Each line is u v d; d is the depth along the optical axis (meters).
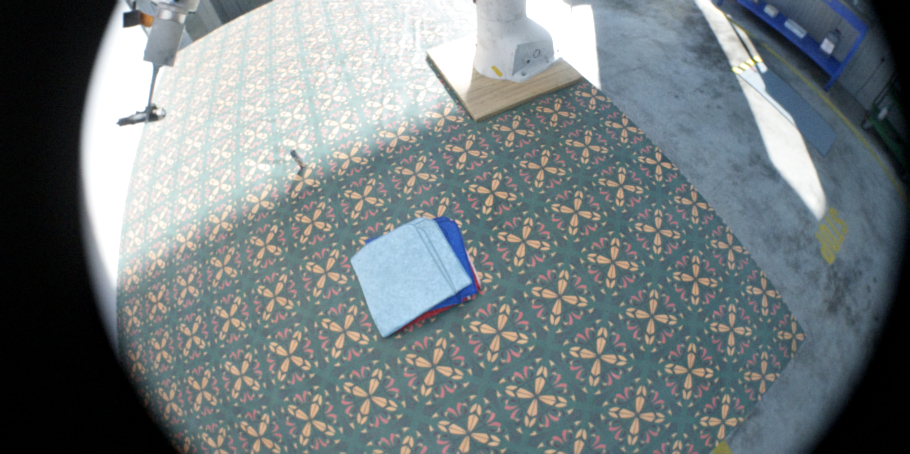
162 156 0.664
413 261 0.494
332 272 0.508
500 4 0.594
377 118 0.696
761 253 1.420
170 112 0.767
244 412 0.367
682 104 2.008
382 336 0.437
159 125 0.738
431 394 0.409
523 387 0.414
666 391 0.397
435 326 0.463
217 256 0.515
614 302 0.477
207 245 0.527
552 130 0.667
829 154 1.782
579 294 0.487
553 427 0.381
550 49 0.752
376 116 0.700
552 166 0.618
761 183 1.657
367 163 0.629
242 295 0.477
